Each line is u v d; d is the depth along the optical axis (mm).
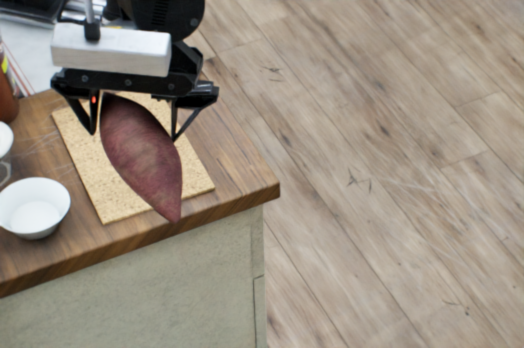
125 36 885
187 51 1018
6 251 1285
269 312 2254
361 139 2600
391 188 2488
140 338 1452
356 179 2509
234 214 1378
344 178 2512
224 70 2783
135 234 1301
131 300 1396
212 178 1360
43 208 1326
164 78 986
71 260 1281
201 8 937
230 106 2689
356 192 2481
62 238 1297
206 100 1036
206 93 1019
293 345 2196
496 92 2706
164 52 876
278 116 2661
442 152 2564
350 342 2198
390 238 2385
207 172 1368
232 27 2904
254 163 1377
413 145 2582
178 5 928
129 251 1314
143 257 1355
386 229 2403
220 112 1444
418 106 2676
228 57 2819
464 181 2498
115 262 1339
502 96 2694
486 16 2913
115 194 1339
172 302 1434
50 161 1387
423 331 2213
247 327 1540
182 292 1430
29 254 1281
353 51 2825
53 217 1315
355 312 2249
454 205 2448
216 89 1036
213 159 1383
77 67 893
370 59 2802
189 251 1385
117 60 883
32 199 1332
